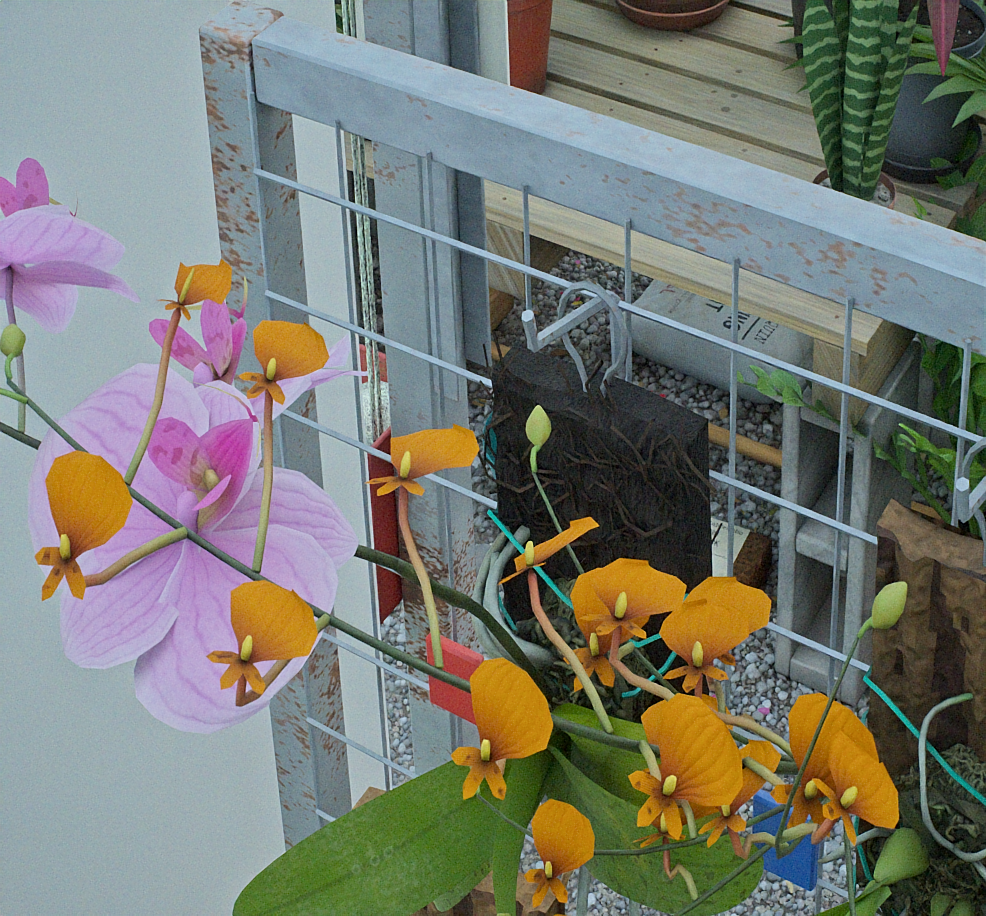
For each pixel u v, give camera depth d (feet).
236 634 1.550
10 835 3.587
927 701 2.502
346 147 10.035
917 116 9.365
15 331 1.804
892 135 9.502
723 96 10.228
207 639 1.873
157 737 3.928
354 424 4.325
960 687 2.474
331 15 3.933
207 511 1.920
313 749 3.454
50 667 3.594
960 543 2.444
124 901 3.941
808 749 1.601
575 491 2.725
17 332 1.805
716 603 2.036
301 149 3.942
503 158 2.695
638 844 2.553
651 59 10.572
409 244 4.454
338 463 4.301
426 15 4.166
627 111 10.157
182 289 1.765
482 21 4.283
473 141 2.714
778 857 1.732
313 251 4.053
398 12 4.207
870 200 8.699
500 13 4.246
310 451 3.255
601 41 10.738
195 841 4.119
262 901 2.710
